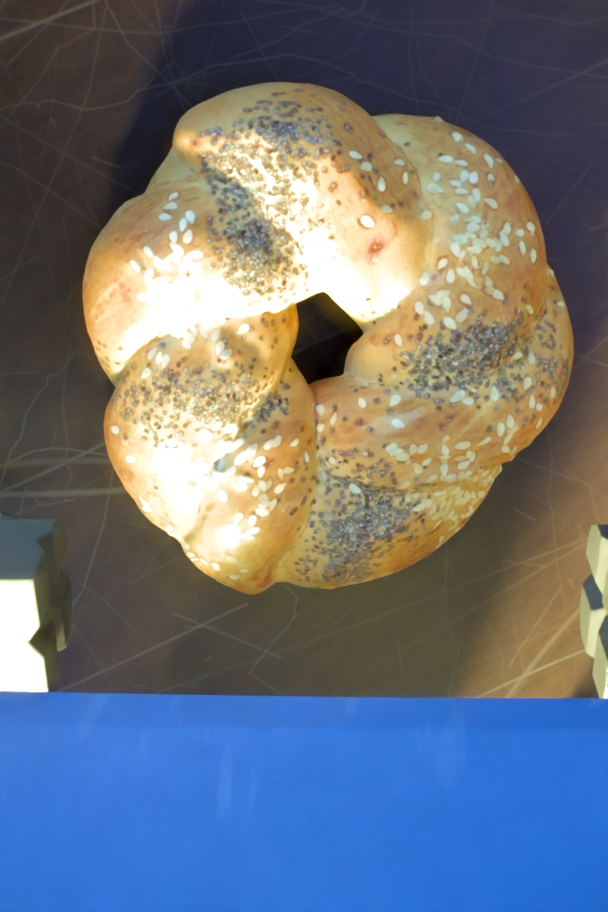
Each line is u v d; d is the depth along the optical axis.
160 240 0.200
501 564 0.252
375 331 0.213
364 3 0.216
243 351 0.208
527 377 0.213
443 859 0.089
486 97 0.222
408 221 0.202
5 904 0.085
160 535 0.244
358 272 0.204
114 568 0.245
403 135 0.207
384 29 0.217
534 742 0.100
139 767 0.098
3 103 0.216
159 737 0.101
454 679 0.260
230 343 0.206
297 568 0.227
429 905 0.085
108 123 0.219
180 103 0.219
